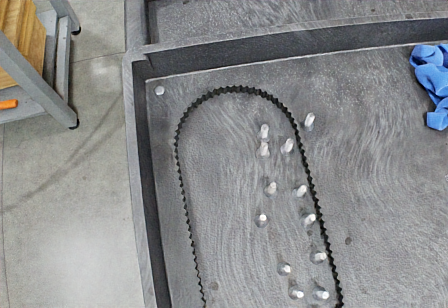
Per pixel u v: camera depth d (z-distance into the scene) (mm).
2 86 1180
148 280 379
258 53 528
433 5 557
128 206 1238
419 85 541
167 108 520
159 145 501
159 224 461
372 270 446
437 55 515
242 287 438
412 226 466
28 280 1132
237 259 450
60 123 1259
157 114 517
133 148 431
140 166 428
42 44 1235
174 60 505
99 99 1379
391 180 488
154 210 456
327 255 453
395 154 502
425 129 516
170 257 449
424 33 546
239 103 525
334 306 431
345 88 536
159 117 515
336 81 540
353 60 554
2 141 1311
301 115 520
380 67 551
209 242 457
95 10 1533
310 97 530
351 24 499
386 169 494
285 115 519
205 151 499
